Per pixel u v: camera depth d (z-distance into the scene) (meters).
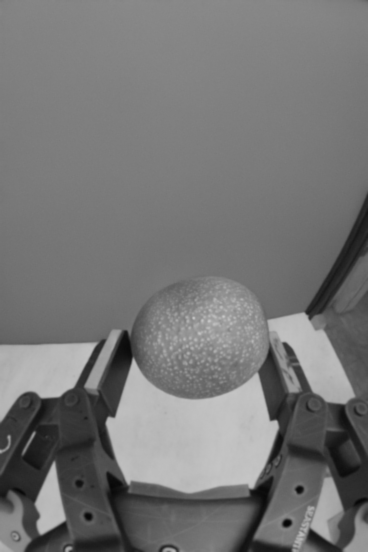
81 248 0.257
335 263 0.359
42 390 0.335
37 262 0.256
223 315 0.069
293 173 0.223
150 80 0.135
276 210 0.262
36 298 0.306
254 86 0.146
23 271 0.261
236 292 0.076
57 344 0.415
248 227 0.277
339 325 1.404
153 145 0.184
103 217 0.232
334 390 0.337
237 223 0.270
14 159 0.154
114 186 0.208
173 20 0.090
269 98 0.156
